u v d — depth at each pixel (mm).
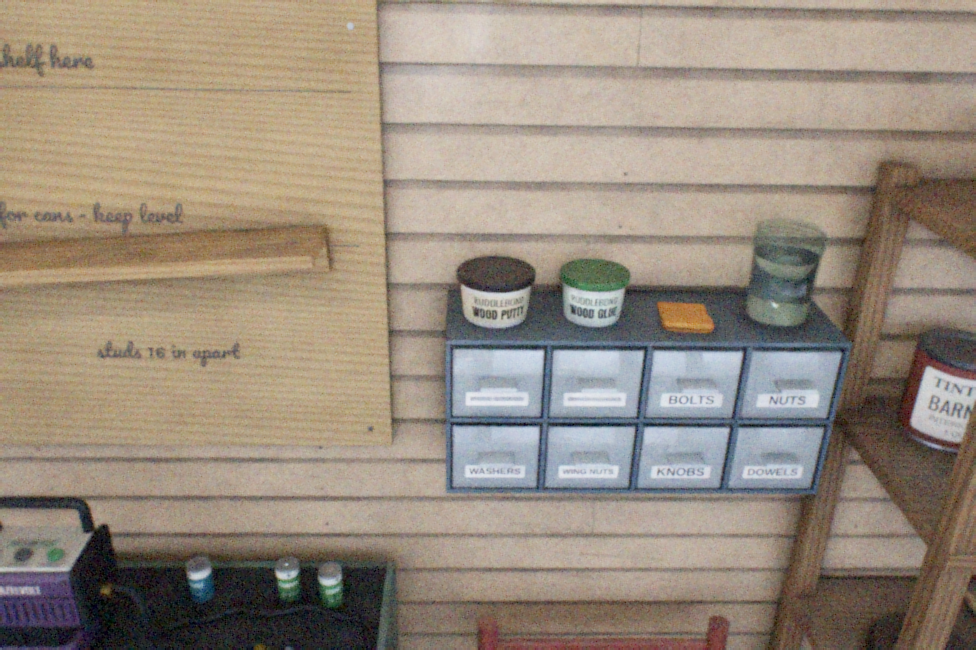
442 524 1265
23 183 999
